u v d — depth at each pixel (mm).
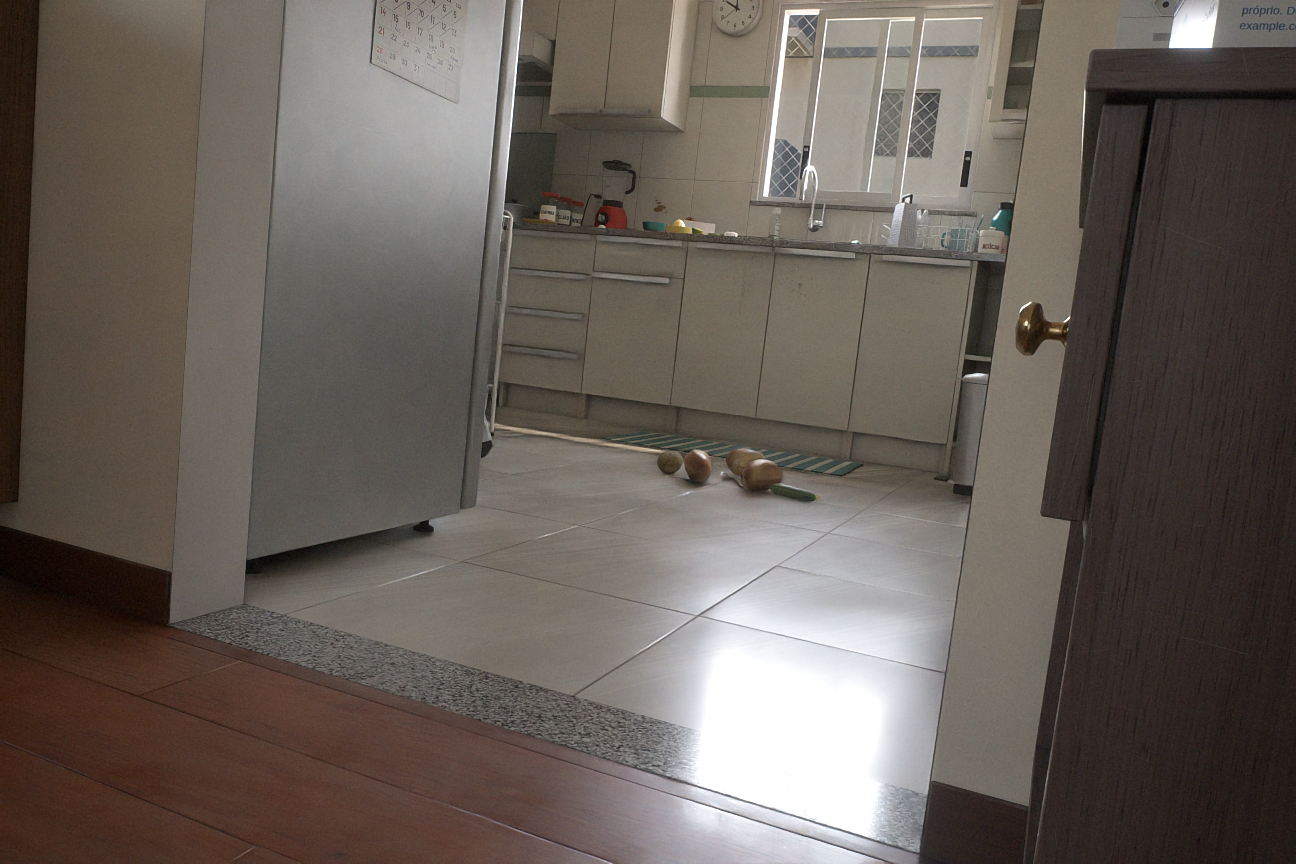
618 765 991
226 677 1104
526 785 927
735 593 1715
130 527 1271
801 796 964
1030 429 826
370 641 1268
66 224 1290
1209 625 411
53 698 1002
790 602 1695
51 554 1327
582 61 4706
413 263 1712
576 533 2061
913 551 2270
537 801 898
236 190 1252
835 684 1303
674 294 4297
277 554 1641
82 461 1301
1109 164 419
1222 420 405
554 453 3263
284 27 1376
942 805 865
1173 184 408
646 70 4575
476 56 1795
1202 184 403
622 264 4391
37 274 1318
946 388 3855
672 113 4668
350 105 1516
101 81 1250
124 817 799
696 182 4833
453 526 1998
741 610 1610
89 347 1284
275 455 1476
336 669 1160
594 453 3376
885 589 1866
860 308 3974
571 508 2331
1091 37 792
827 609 1675
